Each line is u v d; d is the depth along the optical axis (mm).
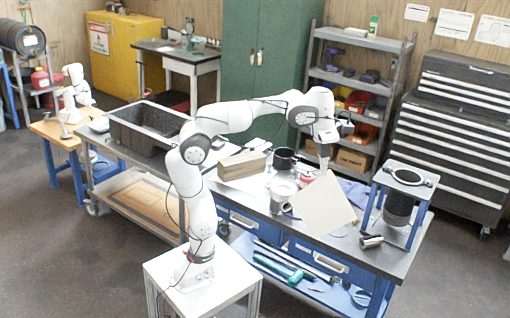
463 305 2606
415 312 2535
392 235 1888
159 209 2886
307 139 4083
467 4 3084
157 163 2448
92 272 2645
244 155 2266
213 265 1660
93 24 5206
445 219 3482
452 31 3222
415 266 2924
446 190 3234
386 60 3638
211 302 1586
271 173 2318
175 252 1827
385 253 1770
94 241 2917
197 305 1567
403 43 3155
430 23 3300
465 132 2980
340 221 1700
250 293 1779
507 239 3275
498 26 3012
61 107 5066
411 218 2021
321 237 1842
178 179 1423
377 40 3387
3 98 4710
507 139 2847
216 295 1620
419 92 3227
